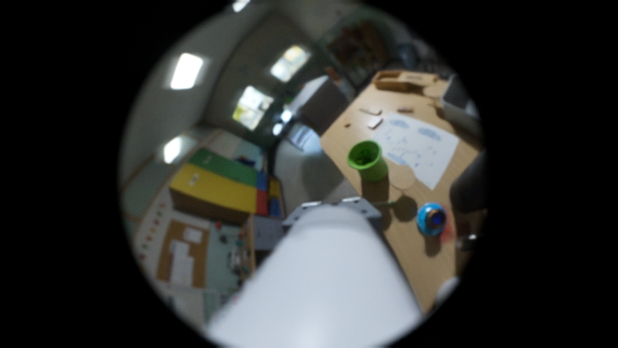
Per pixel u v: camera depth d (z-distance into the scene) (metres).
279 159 3.022
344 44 1.092
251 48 1.500
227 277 0.821
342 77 2.077
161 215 0.630
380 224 0.082
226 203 1.167
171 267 0.404
